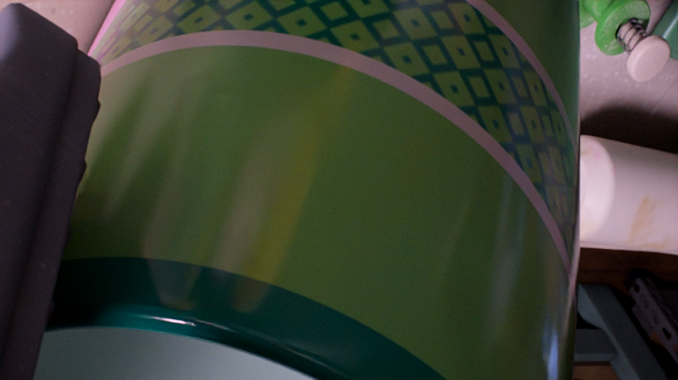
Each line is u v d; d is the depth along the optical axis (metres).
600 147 0.566
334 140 0.148
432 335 0.137
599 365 2.351
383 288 0.137
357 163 0.147
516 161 0.164
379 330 0.133
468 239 0.149
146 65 0.162
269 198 0.140
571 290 0.172
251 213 0.138
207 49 0.159
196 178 0.142
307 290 0.133
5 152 0.109
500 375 0.143
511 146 0.165
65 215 0.111
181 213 0.138
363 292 0.135
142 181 0.144
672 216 0.588
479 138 0.160
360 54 0.159
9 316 0.099
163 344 0.217
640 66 0.501
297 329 0.129
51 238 0.108
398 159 0.149
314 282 0.134
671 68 0.615
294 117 0.149
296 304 0.131
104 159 0.150
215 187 0.141
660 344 2.489
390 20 0.165
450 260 0.145
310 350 0.128
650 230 0.584
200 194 0.140
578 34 0.211
